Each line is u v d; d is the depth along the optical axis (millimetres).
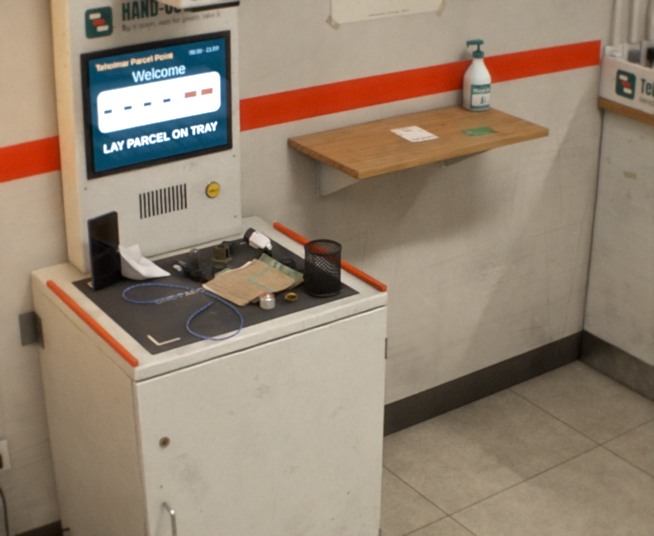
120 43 2451
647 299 3603
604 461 3367
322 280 2481
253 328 2371
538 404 3668
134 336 2328
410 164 2776
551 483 3267
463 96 3159
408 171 3190
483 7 3147
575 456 3393
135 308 2442
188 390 2304
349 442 2621
